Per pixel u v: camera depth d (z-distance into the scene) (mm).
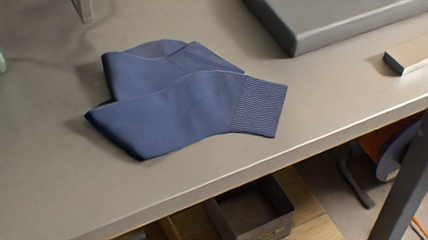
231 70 591
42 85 571
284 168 1349
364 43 628
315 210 1277
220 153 525
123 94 550
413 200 917
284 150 530
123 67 568
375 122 571
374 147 1405
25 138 528
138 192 495
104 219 477
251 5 646
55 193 491
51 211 480
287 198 1179
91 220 476
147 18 642
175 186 500
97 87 572
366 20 619
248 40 625
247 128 542
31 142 525
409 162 871
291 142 536
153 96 558
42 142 526
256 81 582
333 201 1508
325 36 605
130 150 514
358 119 557
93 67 590
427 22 655
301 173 1562
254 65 600
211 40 623
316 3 622
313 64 604
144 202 488
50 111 550
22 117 544
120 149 524
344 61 609
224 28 636
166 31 630
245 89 574
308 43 600
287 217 1161
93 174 505
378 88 585
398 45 610
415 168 863
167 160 518
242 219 1252
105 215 479
